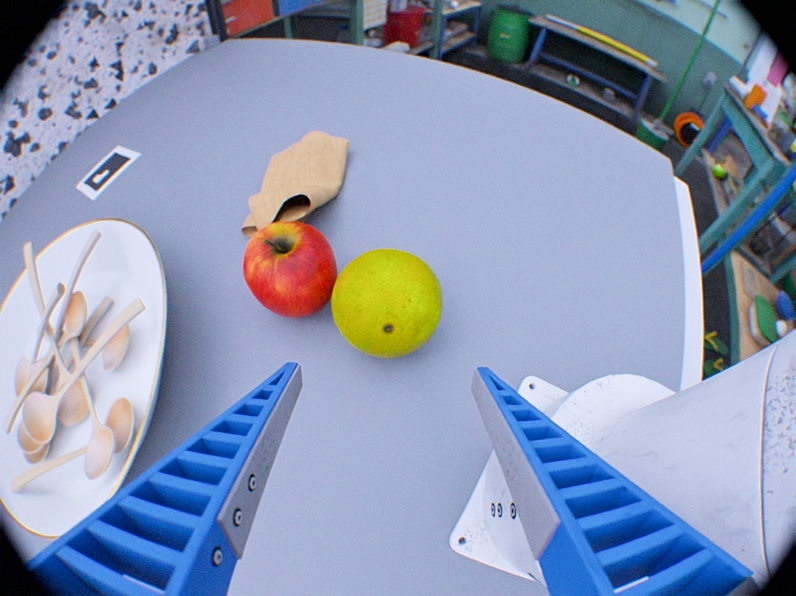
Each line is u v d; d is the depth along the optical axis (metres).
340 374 0.224
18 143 0.279
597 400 0.145
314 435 0.204
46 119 0.316
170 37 0.468
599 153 0.373
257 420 0.075
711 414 0.064
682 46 1.368
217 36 0.557
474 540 0.171
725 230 0.923
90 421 0.178
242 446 0.065
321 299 0.215
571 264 0.278
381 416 0.212
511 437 0.075
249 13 0.662
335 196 0.303
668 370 0.232
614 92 2.047
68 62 0.290
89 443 0.156
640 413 0.109
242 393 0.213
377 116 0.375
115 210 0.297
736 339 0.682
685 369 0.235
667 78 1.657
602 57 1.867
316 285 0.204
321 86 0.419
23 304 0.194
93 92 0.386
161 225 0.284
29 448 0.139
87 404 0.181
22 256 0.265
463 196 0.310
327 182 0.303
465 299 0.256
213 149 0.344
